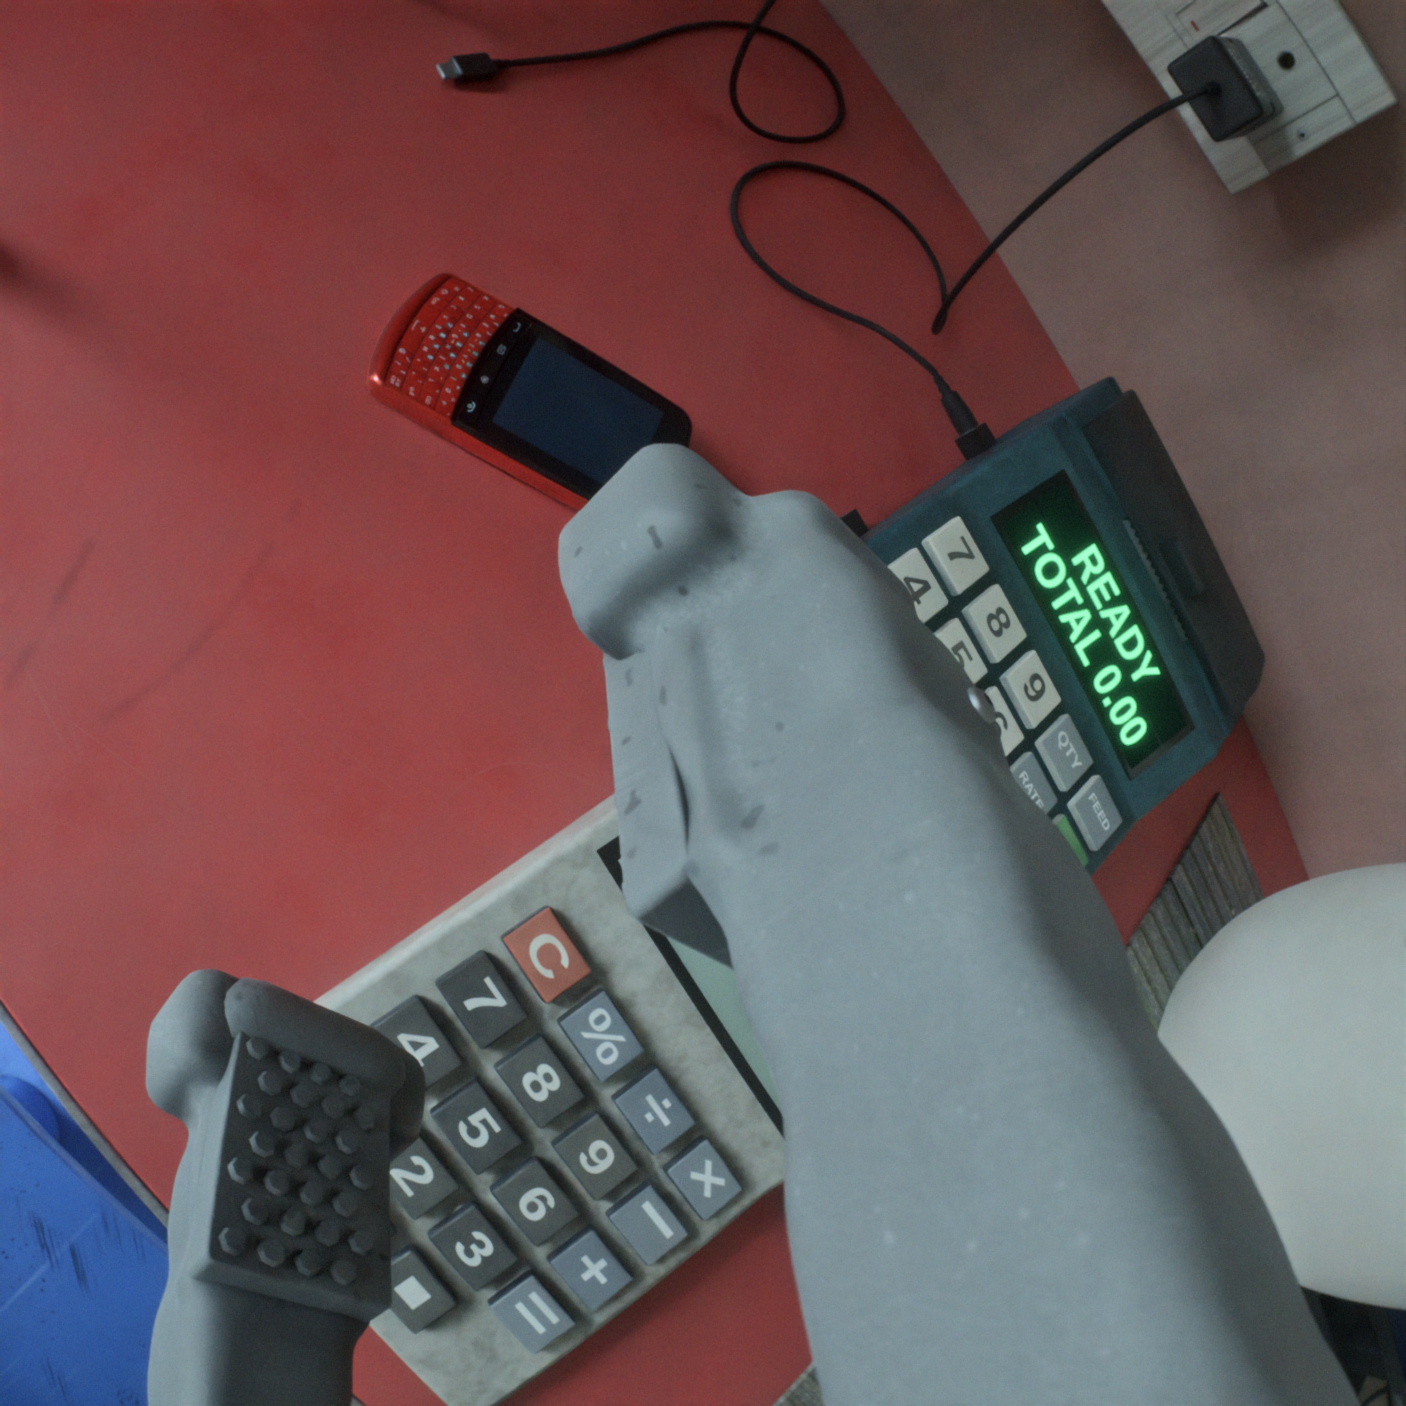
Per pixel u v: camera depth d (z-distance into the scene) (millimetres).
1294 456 412
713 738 57
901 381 403
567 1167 247
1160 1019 419
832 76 425
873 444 386
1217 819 473
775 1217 298
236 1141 83
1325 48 260
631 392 311
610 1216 245
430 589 278
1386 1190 264
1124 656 363
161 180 249
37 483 221
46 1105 747
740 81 392
